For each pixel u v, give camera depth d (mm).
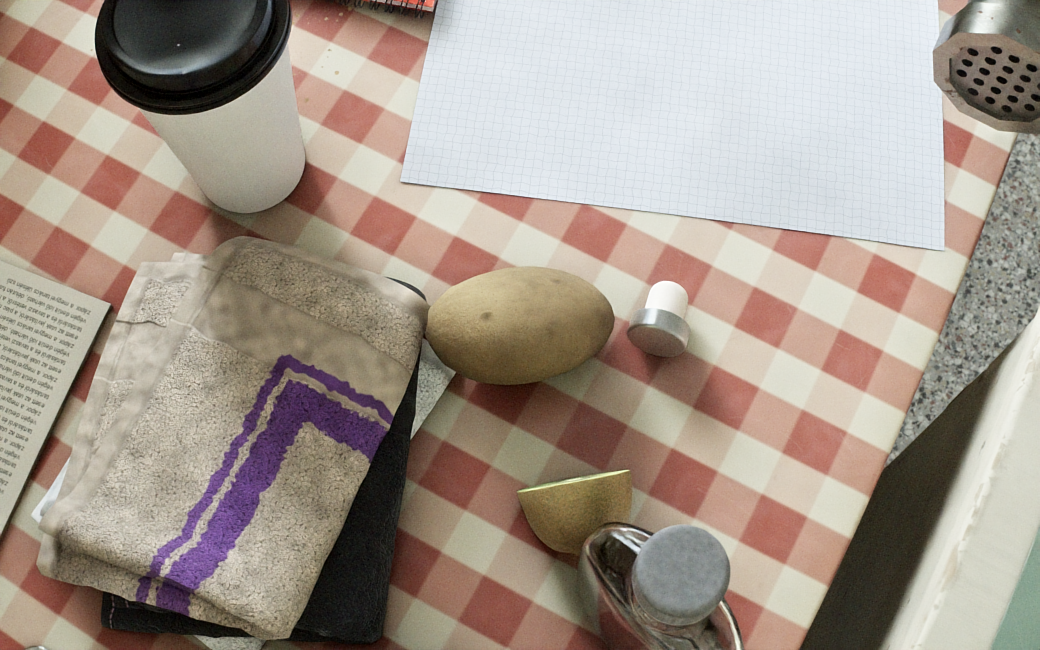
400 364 587
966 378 1431
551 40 694
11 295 637
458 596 580
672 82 683
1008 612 485
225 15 527
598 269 642
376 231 652
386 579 568
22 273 641
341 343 581
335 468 560
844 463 601
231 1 529
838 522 590
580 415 613
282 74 563
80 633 574
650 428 610
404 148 670
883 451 603
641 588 413
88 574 544
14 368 621
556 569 584
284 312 587
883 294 634
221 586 527
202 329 584
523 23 699
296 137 627
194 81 517
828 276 638
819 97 678
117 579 539
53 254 650
